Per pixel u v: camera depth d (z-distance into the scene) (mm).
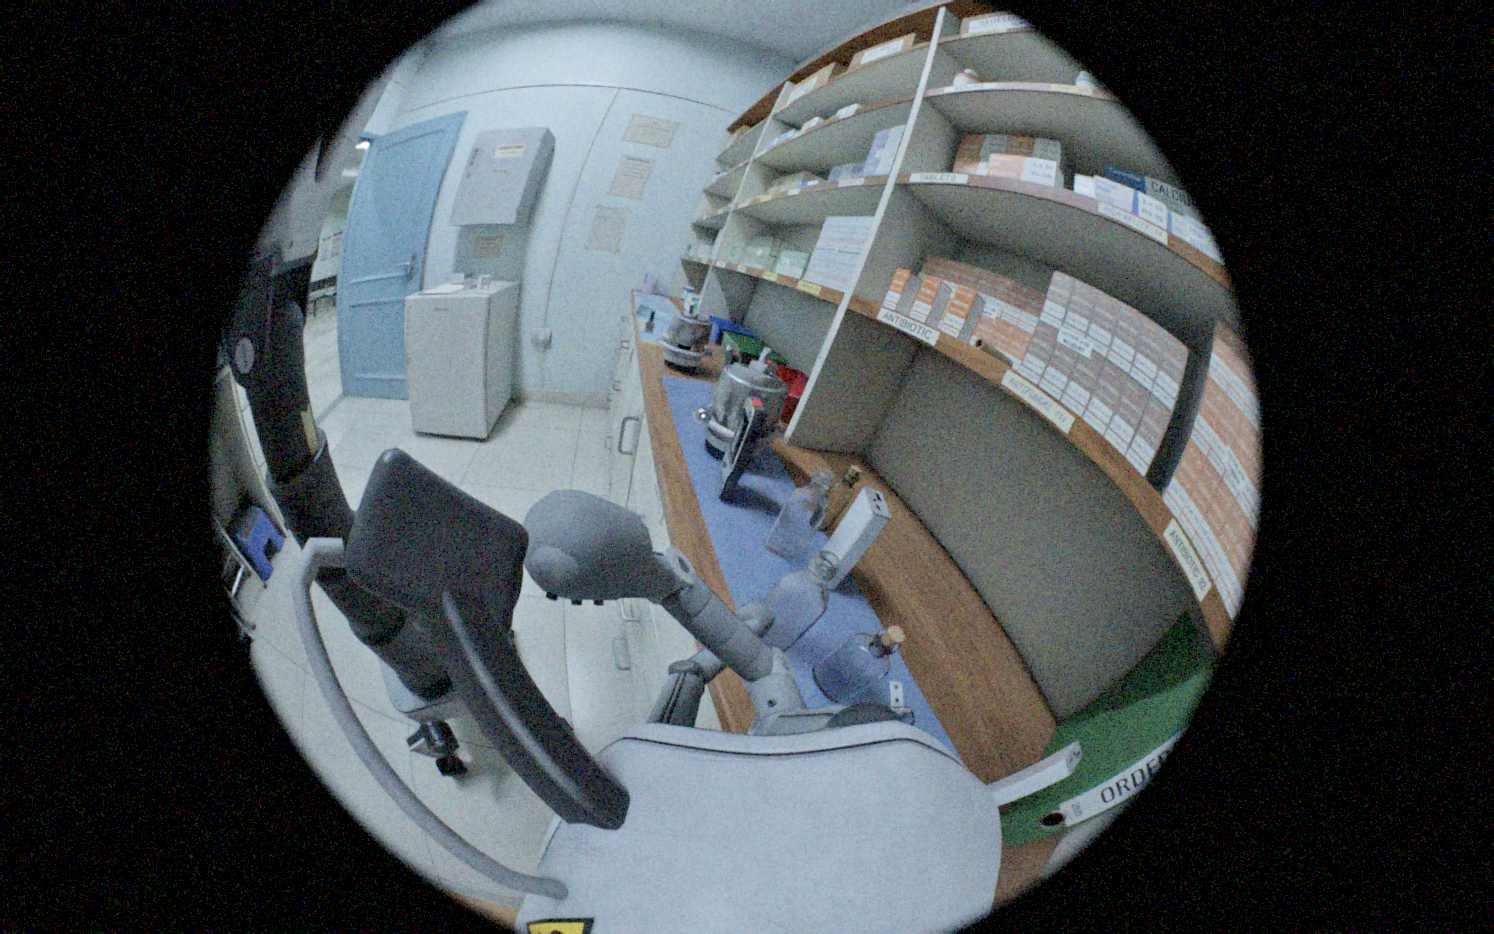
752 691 88
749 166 890
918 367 547
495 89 518
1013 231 261
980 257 390
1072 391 181
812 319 867
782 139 718
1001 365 240
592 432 1979
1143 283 89
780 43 725
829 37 548
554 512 55
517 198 1059
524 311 1675
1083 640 196
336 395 1103
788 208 762
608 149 1211
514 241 1376
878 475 615
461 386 1287
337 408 1040
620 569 61
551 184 1237
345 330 921
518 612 909
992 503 397
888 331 506
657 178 1437
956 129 259
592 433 1970
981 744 169
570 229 1474
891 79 306
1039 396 203
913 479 549
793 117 714
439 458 1284
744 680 93
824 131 512
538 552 51
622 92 937
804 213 759
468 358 1226
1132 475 110
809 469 542
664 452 450
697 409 463
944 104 207
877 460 635
